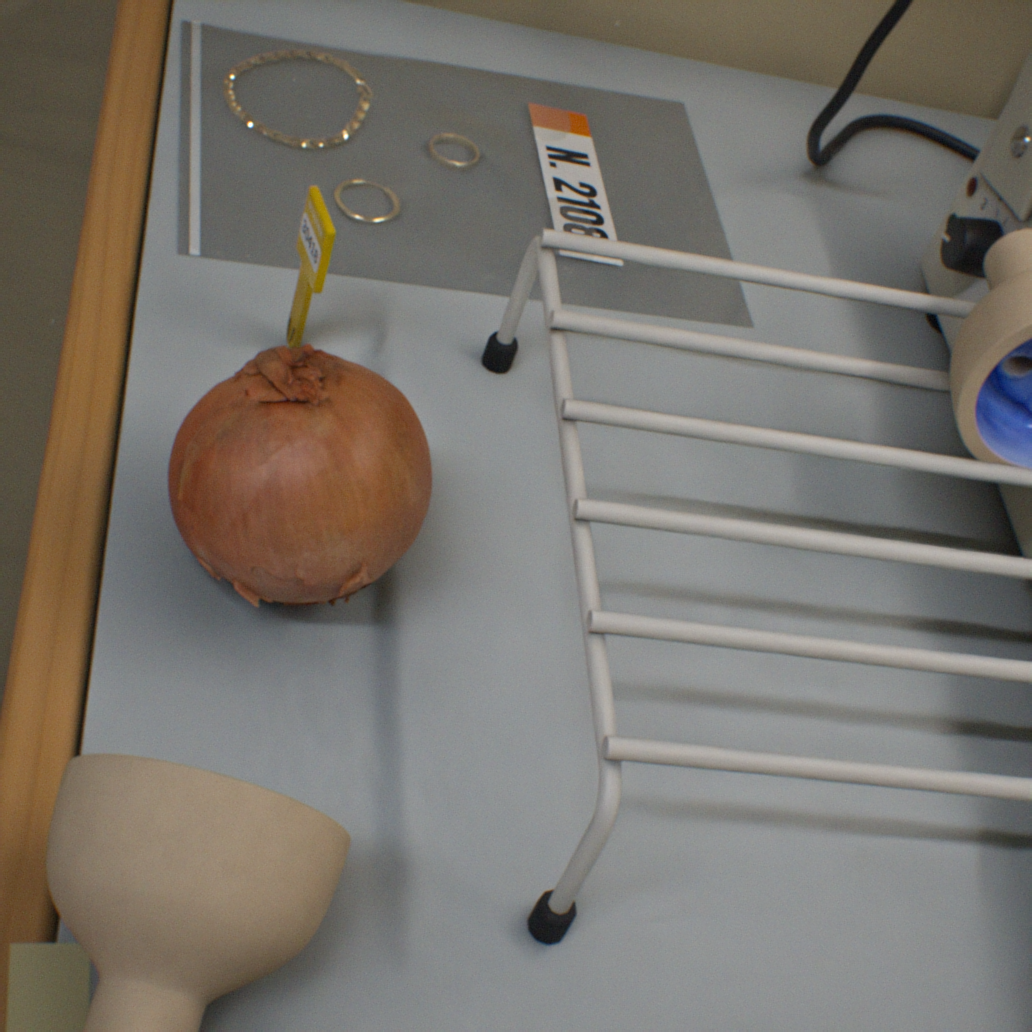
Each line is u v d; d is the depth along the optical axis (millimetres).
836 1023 463
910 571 593
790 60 814
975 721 553
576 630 535
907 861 507
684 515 479
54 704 467
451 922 453
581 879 438
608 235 677
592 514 473
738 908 480
